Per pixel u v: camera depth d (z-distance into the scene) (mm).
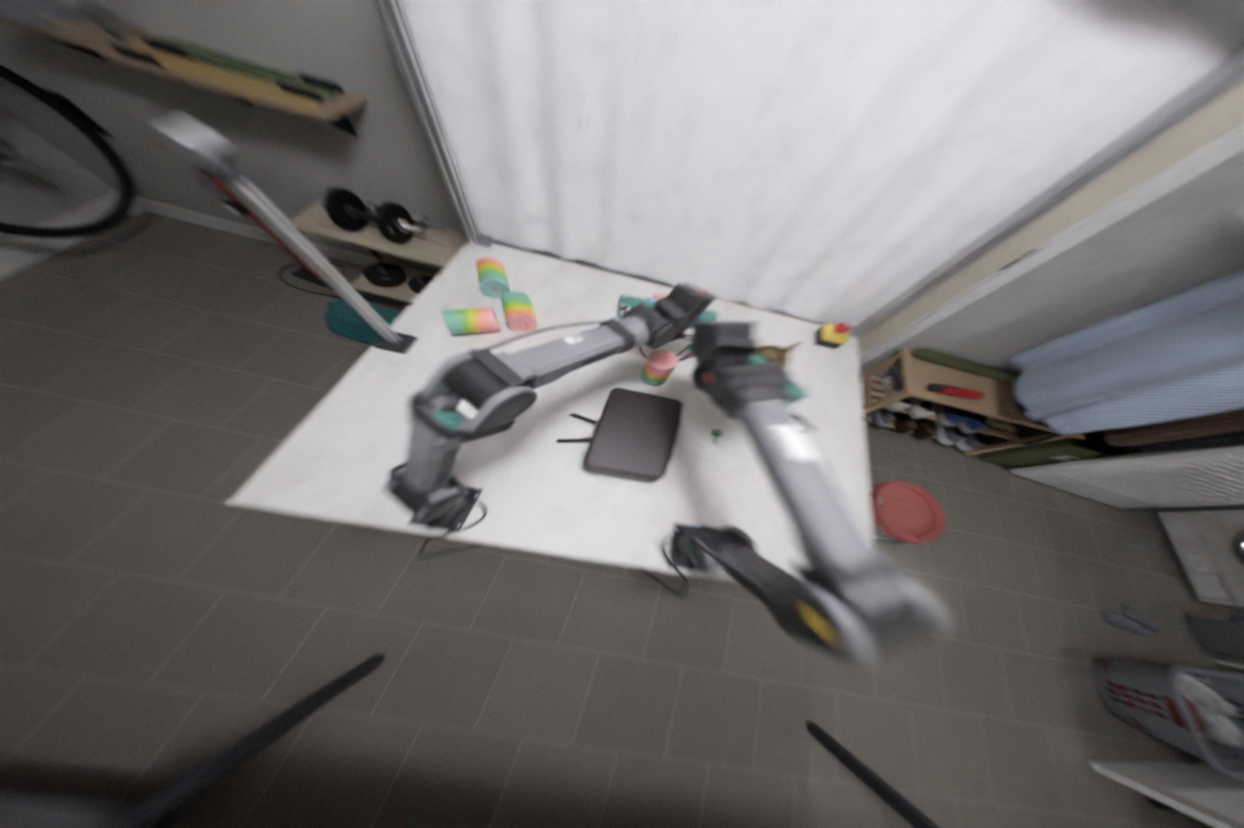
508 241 929
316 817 890
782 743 1151
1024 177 595
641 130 620
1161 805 1247
